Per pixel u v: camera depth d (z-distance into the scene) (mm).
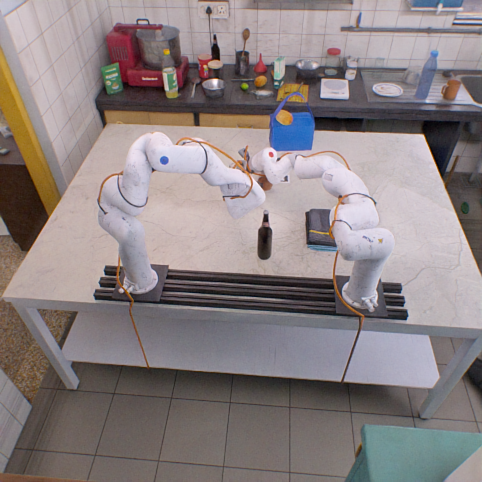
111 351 2071
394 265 1691
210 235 1824
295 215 1910
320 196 2004
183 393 2162
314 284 1596
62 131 2277
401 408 2096
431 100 2580
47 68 2095
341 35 2803
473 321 1501
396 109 2520
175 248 1771
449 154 2727
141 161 1291
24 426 2053
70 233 1843
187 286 1588
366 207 1376
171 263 1712
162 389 2178
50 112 2145
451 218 1885
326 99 2609
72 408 2113
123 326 2173
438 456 568
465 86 2860
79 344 2101
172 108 2634
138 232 1378
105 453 1961
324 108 2554
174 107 2628
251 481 1873
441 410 2087
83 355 2057
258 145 2322
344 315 1517
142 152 1299
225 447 1974
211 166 1280
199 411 2095
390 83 2751
